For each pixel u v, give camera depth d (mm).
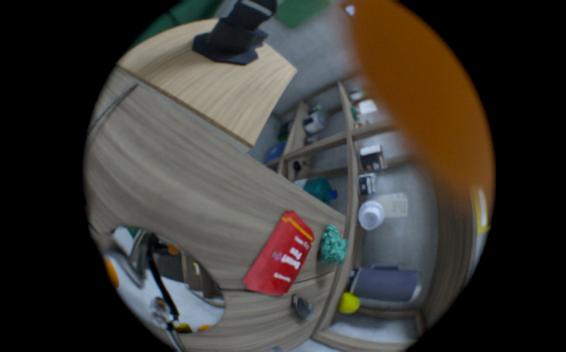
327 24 318
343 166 745
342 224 261
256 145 1086
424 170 332
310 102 1079
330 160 851
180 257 51
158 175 54
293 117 1318
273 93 261
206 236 76
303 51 599
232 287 76
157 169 53
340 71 685
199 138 82
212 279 64
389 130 324
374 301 232
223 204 92
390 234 370
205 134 86
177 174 67
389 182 477
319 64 683
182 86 106
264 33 197
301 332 109
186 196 70
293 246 135
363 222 304
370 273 240
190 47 87
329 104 1037
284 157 716
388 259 316
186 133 73
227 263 81
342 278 230
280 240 123
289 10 222
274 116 1308
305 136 944
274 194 134
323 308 185
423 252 202
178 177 67
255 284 89
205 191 83
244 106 198
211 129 178
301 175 825
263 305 89
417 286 87
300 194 165
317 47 539
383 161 376
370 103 597
